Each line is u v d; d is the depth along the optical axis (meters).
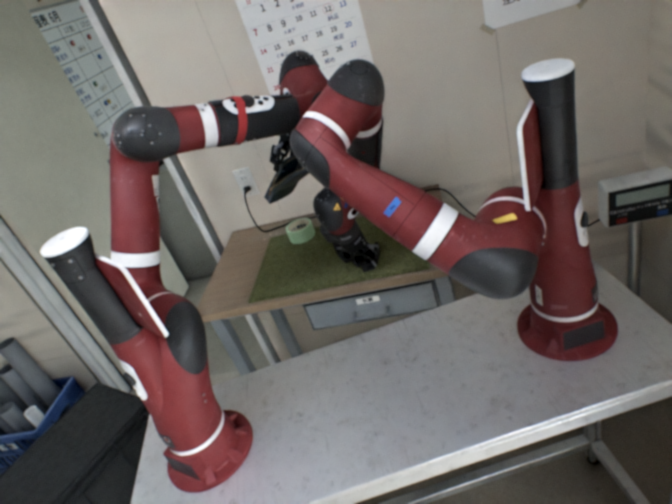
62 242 0.830
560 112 0.836
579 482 1.717
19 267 2.311
